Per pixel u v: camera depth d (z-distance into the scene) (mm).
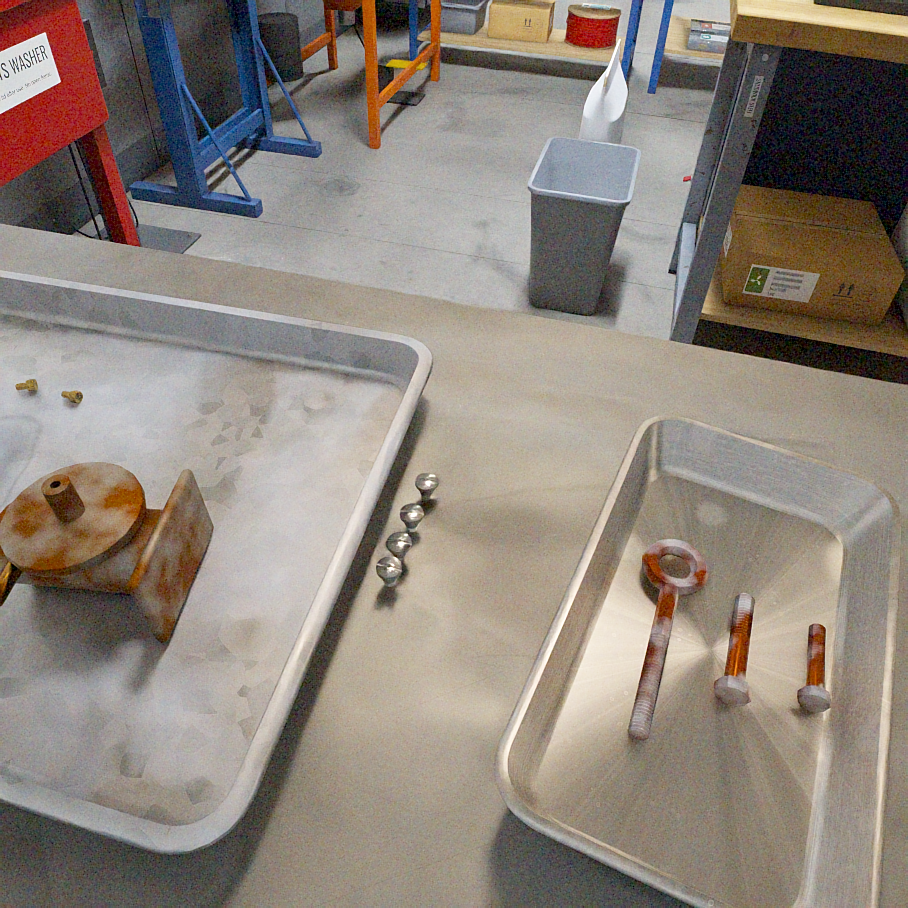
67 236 614
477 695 330
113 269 578
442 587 372
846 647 333
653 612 350
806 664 332
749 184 2119
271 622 350
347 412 458
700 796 289
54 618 348
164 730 311
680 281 1920
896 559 337
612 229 1877
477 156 2878
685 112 3297
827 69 1859
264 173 2729
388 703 327
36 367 483
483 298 2157
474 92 3400
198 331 499
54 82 1340
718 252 1542
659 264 2323
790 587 362
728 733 308
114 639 341
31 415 450
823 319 1779
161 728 311
